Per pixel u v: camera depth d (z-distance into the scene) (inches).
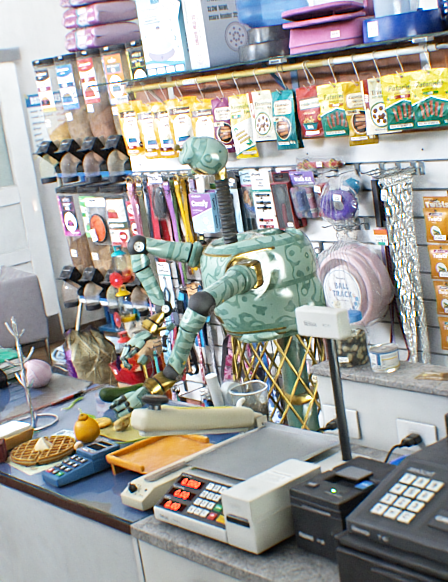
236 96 164.98
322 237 168.07
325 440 95.46
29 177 319.09
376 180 154.28
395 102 141.39
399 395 98.99
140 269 135.08
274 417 183.09
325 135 152.60
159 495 97.20
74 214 243.96
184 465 100.38
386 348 101.89
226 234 129.05
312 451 93.32
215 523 87.59
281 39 156.95
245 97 164.69
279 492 85.00
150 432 97.69
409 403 98.28
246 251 125.71
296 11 147.31
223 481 91.51
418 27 138.70
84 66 226.45
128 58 214.37
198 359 200.66
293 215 167.35
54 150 240.53
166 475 99.08
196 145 124.96
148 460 105.10
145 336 135.10
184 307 195.07
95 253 241.39
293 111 156.46
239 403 109.15
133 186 197.73
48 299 325.51
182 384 206.56
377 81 154.28
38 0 319.78
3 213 314.73
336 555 76.78
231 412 102.80
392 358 101.08
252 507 83.21
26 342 281.14
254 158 175.49
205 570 88.05
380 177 144.62
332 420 105.14
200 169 125.82
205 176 180.80
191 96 175.04
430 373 98.69
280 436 98.20
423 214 151.72
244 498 83.61
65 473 106.08
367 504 76.84
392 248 157.66
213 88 181.40
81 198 239.69
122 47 216.29
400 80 140.79
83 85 228.60
